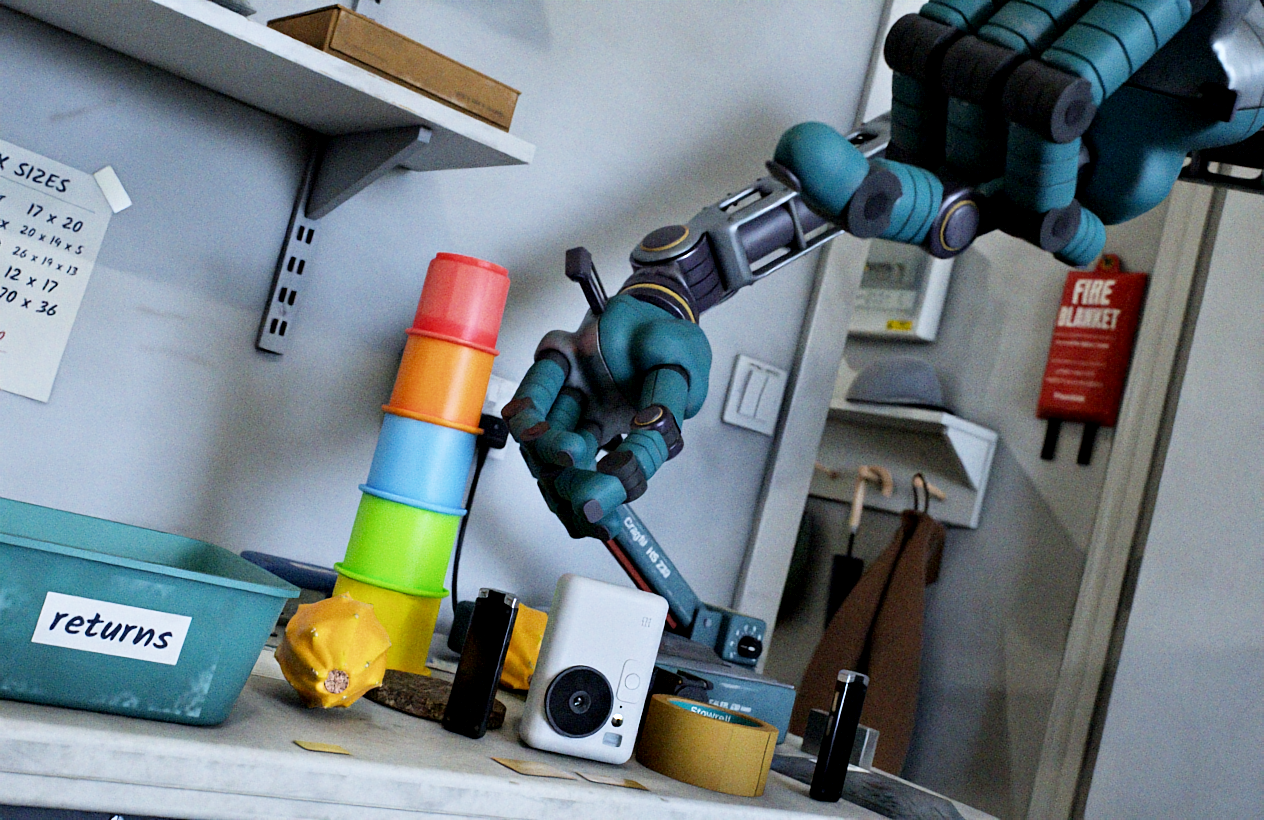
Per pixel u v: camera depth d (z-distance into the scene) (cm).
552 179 161.9
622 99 166.7
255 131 141.0
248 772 77.4
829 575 303.9
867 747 131.8
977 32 64.8
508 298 159.7
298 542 147.3
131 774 73.6
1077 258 65.1
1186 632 225.4
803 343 185.3
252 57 120.5
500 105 133.7
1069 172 61.2
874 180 59.9
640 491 110.8
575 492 109.5
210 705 79.1
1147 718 226.6
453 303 116.9
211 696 79.0
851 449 305.9
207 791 76.1
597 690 99.8
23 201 128.6
